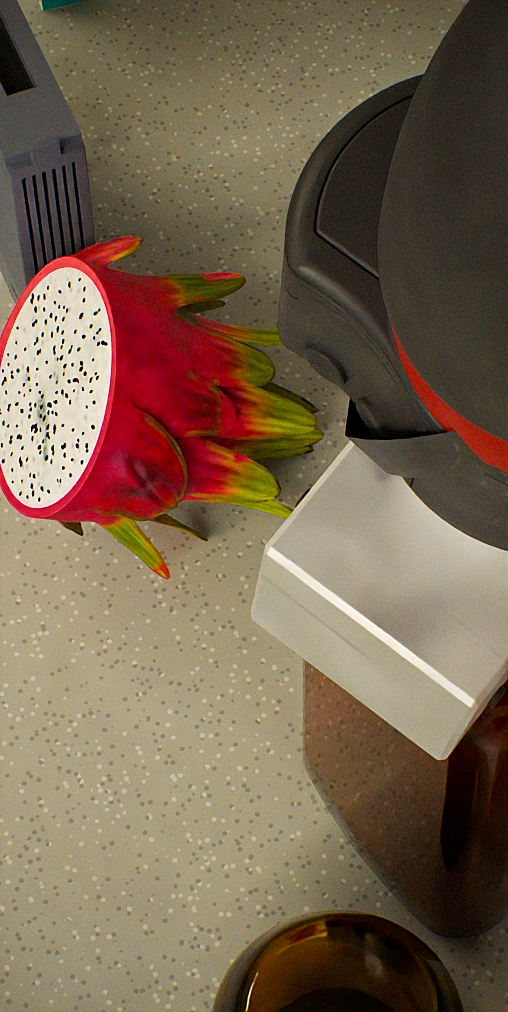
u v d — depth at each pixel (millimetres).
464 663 597
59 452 883
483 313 460
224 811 891
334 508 606
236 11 1077
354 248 547
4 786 897
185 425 872
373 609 599
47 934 869
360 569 602
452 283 464
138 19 1075
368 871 879
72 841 886
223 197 1027
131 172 1033
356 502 607
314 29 1071
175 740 905
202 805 892
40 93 895
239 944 866
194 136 1043
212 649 923
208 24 1073
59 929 869
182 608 932
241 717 909
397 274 492
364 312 543
